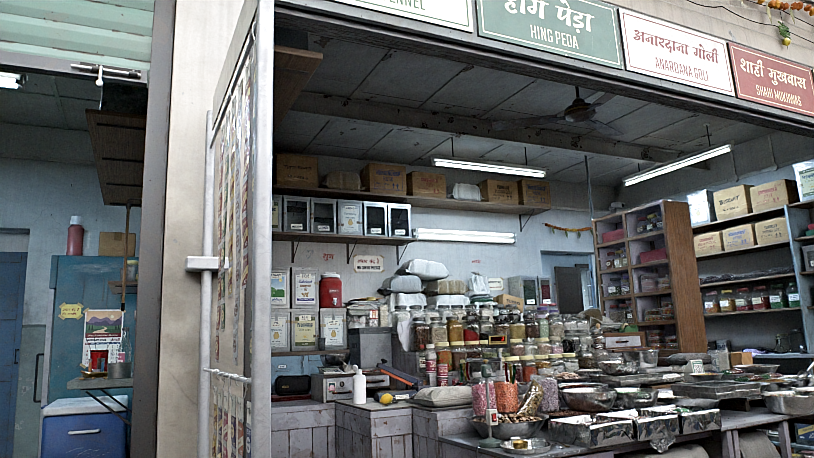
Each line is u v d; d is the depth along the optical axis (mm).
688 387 2724
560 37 2130
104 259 3879
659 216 4409
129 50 1499
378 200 5435
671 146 5559
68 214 4399
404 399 3087
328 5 1736
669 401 2741
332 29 1796
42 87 3789
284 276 4752
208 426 1325
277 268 4737
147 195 1435
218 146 1504
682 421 2293
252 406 731
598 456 2144
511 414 2493
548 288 6011
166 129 1487
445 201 5578
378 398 2981
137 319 1371
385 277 5468
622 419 2254
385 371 3056
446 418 2553
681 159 5161
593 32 2217
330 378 3209
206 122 1464
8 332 5115
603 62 2208
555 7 2151
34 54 1395
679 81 2395
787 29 2837
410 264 5292
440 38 1919
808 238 4618
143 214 1423
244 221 907
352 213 5172
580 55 2159
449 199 5573
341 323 4886
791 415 2623
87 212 4461
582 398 2528
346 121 4184
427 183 5534
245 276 885
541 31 2093
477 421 2498
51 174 4399
